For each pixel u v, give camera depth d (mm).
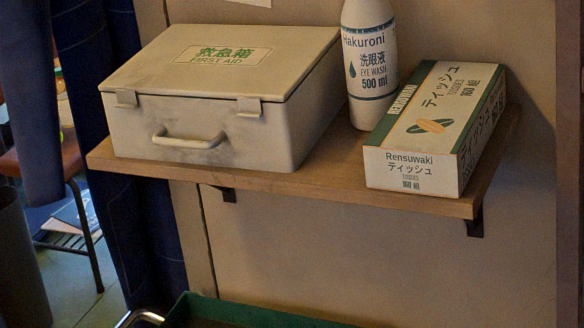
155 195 1589
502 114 1153
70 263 3270
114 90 1170
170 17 1366
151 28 1386
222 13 1320
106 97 1181
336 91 1218
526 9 1114
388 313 1414
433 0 1164
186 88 1127
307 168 1112
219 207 1482
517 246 1260
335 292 1446
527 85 1155
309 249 1433
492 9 1134
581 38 1028
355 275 1412
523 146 1192
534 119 1170
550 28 1110
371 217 1352
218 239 1513
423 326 1394
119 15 1437
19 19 1247
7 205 2890
